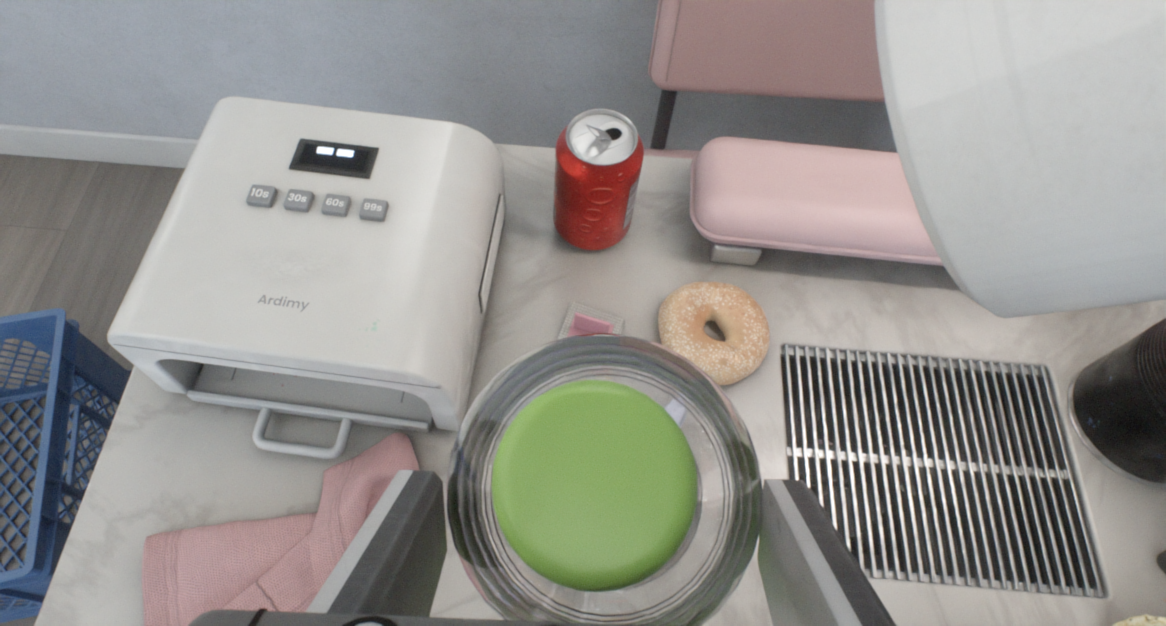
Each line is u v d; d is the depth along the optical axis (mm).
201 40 1282
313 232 489
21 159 1597
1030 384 595
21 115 1500
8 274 1460
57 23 1274
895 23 93
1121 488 528
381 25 1220
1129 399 498
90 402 1337
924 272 612
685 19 864
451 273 488
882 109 1294
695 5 849
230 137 526
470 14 1186
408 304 465
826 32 868
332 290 468
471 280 504
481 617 478
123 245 1498
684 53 900
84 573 485
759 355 549
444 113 1393
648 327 582
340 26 1229
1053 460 539
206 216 493
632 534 98
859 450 538
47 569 998
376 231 490
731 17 859
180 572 479
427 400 482
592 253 613
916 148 92
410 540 125
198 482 516
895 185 561
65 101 1451
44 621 471
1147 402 485
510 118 1391
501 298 591
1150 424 488
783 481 143
